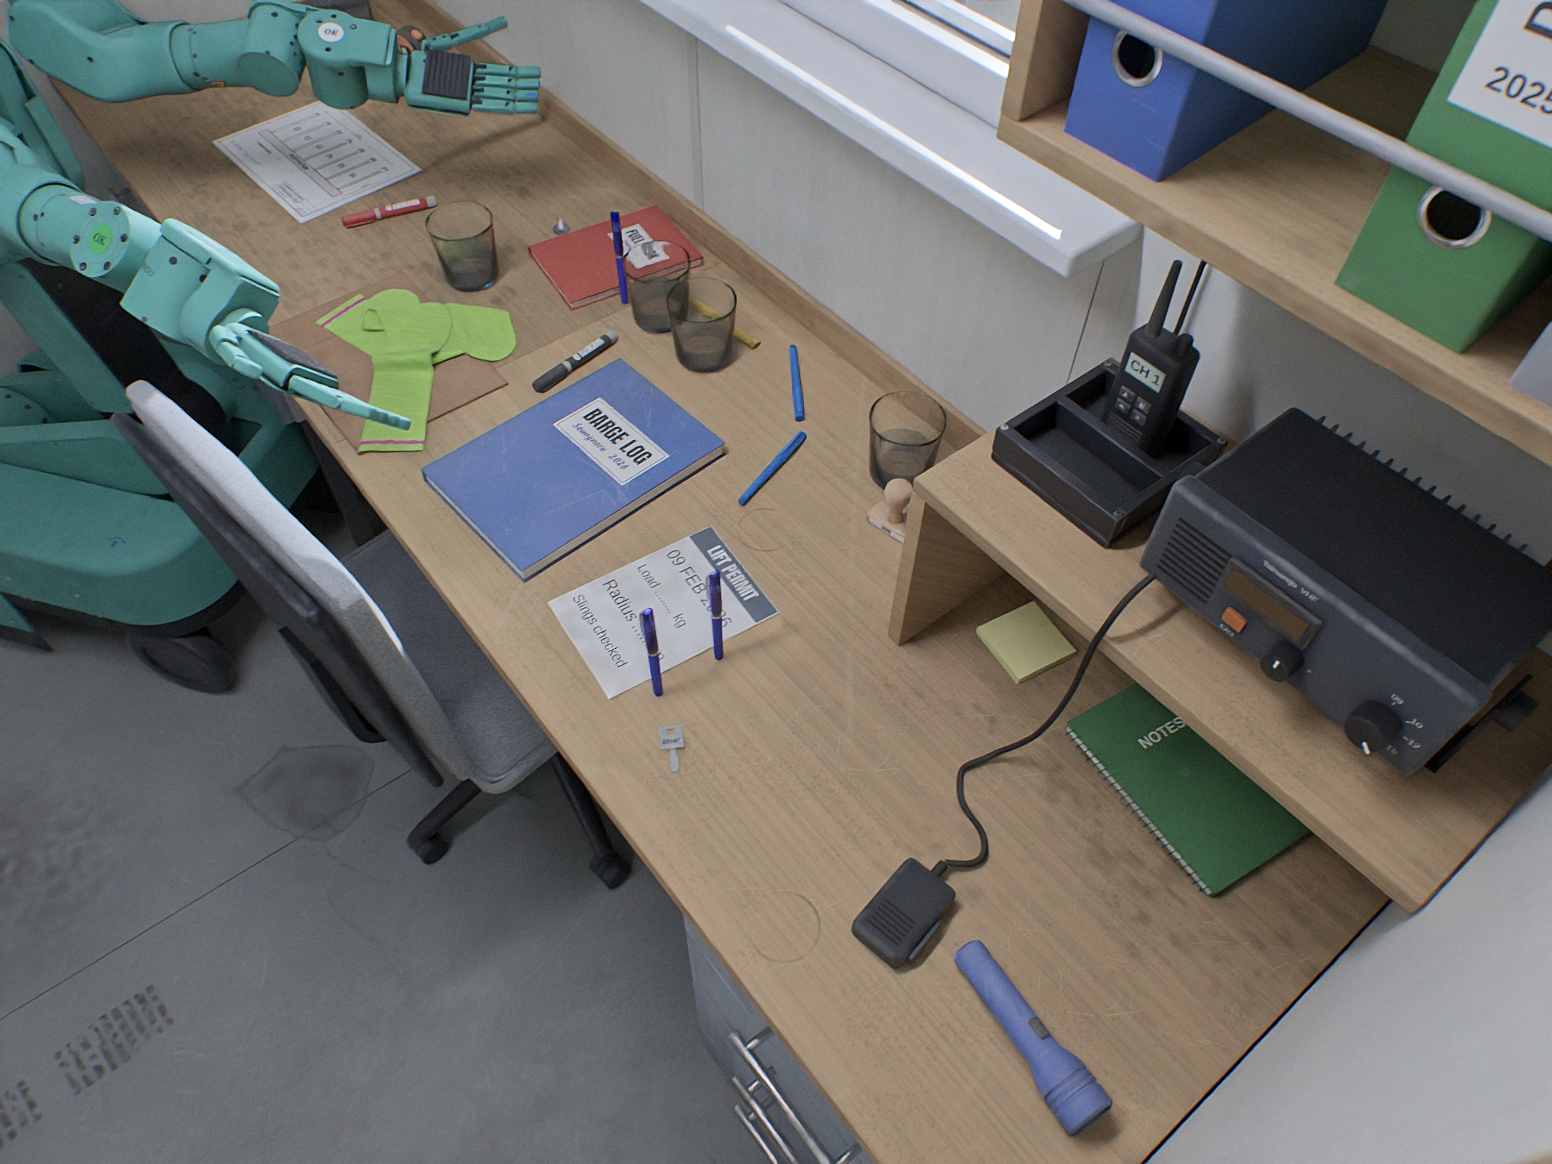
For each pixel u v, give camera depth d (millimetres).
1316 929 988
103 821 1834
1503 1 462
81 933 1718
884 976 959
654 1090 1584
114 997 1658
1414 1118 324
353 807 1853
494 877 1779
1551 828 575
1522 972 364
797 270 1461
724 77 1375
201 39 1400
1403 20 730
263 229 1624
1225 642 876
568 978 1681
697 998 1359
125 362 1643
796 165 1347
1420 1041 406
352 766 1900
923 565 1078
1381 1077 410
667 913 1745
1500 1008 348
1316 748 817
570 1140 1543
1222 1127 669
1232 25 588
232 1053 1611
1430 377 554
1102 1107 855
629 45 1516
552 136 1786
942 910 973
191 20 1983
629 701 1129
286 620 1249
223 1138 1541
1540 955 363
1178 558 836
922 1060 917
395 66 1428
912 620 1151
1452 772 806
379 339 1463
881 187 1239
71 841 1812
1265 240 611
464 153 1753
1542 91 467
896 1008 942
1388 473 815
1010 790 1070
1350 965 841
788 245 1448
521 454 1314
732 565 1235
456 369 1431
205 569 1780
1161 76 607
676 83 1469
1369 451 911
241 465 1135
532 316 1506
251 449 1843
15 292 1529
